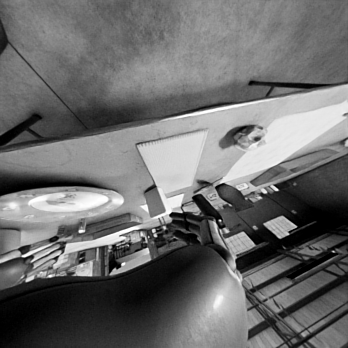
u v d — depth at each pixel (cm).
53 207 23.5
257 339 363.9
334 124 34.3
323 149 61.0
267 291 501.3
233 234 804.7
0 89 43.1
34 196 17.7
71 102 53.2
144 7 37.7
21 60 39.0
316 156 57.6
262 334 371.6
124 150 16.7
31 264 19.3
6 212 18.5
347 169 652.8
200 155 24.5
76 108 55.8
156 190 31.1
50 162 14.5
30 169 14.4
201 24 44.9
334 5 52.9
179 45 48.1
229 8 43.6
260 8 46.2
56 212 25.7
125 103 60.8
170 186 35.2
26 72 41.6
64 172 16.7
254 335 375.3
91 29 38.1
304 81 86.7
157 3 37.8
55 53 40.0
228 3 42.5
